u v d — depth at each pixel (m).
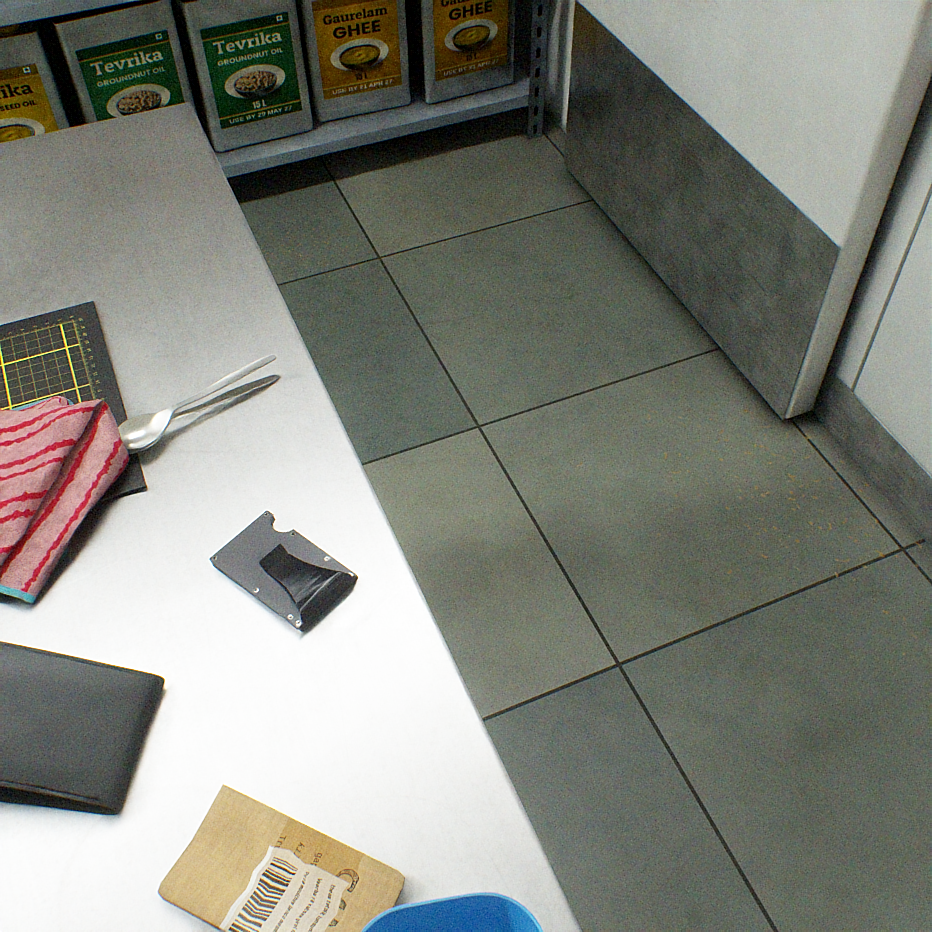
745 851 1.409
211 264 0.903
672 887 1.378
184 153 1.015
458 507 1.800
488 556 1.732
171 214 0.950
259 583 0.675
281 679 0.638
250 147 2.322
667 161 2.003
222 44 2.132
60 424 0.730
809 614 1.656
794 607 1.665
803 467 1.858
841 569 1.713
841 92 1.493
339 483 0.740
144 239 0.926
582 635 1.632
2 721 0.588
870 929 1.343
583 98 2.250
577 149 2.356
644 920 1.351
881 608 1.663
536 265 2.234
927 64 1.387
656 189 2.076
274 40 2.174
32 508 0.697
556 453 1.881
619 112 2.120
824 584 1.694
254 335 0.843
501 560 1.726
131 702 0.611
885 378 1.721
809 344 1.762
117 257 0.909
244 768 0.600
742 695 1.563
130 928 0.542
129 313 0.861
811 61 1.532
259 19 2.128
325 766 0.601
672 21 1.840
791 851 1.409
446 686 0.634
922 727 1.528
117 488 0.733
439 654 0.649
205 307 0.865
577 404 1.962
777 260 1.766
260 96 2.249
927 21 1.331
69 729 0.593
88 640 0.656
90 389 0.798
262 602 0.673
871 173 1.501
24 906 0.550
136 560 0.696
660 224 2.105
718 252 1.933
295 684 0.635
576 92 2.272
